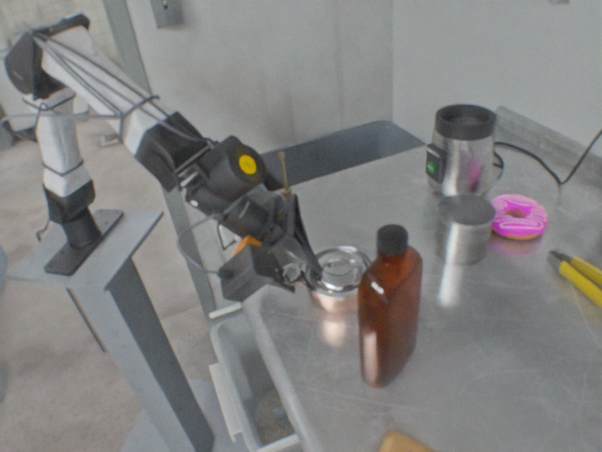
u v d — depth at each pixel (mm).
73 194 774
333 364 575
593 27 779
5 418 1543
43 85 599
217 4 1182
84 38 565
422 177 913
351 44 1391
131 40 1140
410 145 1362
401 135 1395
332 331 619
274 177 1411
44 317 1966
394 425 497
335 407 525
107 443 1440
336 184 926
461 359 557
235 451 1371
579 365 525
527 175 878
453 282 667
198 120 1338
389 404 520
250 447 698
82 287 771
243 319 943
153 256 2247
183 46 1207
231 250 789
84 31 571
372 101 1533
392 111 1586
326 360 581
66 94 649
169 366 1120
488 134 760
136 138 559
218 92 1315
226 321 927
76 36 559
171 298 1987
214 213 579
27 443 1455
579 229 729
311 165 1440
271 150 1370
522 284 647
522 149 952
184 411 1206
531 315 598
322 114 1487
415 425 494
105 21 5013
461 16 1105
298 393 546
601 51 780
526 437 464
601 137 842
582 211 766
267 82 1356
